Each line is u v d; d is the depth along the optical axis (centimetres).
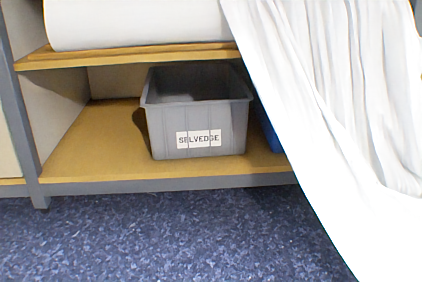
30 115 90.8
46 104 101.6
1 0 76.8
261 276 75.9
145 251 83.8
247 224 91.9
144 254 82.9
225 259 80.9
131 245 85.7
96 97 144.9
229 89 126.9
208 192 105.4
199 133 95.0
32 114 92.1
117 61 81.4
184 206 99.6
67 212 97.8
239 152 99.2
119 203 101.4
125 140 110.0
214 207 98.8
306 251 82.1
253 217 94.4
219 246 84.9
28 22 90.5
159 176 93.0
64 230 90.8
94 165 96.6
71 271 77.9
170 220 94.2
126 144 107.6
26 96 88.9
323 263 78.4
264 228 90.2
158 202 101.5
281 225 91.0
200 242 86.3
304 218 93.1
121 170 93.9
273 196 102.6
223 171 93.4
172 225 92.3
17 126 84.1
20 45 86.0
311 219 92.6
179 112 91.7
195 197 103.3
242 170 93.6
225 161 96.8
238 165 94.7
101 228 91.5
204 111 92.2
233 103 91.8
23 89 87.3
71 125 122.0
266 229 89.8
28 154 87.8
